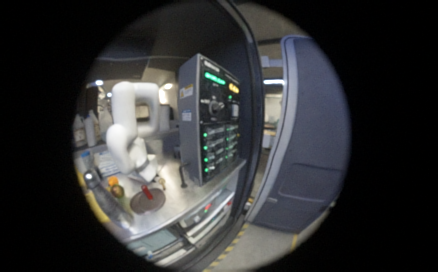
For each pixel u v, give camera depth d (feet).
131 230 0.301
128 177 1.043
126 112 0.560
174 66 2.591
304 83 0.929
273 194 1.705
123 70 1.055
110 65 0.632
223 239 1.780
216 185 1.190
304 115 1.100
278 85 9.895
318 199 0.806
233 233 1.998
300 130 1.208
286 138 1.458
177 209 0.746
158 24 0.611
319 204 0.722
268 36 2.445
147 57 1.043
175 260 0.758
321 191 0.796
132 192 0.796
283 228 1.369
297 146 1.286
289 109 1.314
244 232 1.955
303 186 1.191
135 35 0.600
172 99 3.776
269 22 1.371
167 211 0.692
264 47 3.611
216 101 1.084
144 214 0.539
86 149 0.631
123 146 0.547
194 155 1.056
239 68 1.501
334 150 0.646
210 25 0.903
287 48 0.864
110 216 0.208
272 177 1.745
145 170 0.841
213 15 0.625
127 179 1.007
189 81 0.887
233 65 1.553
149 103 0.929
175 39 1.226
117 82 2.206
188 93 0.930
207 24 0.872
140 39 0.749
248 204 2.415
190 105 0.940
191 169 1.186
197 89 0.839
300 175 1.267
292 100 1.228
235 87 1.406
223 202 1.930
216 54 1.679
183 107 1.044
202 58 0.776
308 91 0.921
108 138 0.432
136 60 0.986
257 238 1.555
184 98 1.001
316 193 0.896
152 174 0.913
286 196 1.464
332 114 0.626
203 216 1.529
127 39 0.531
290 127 1.368
